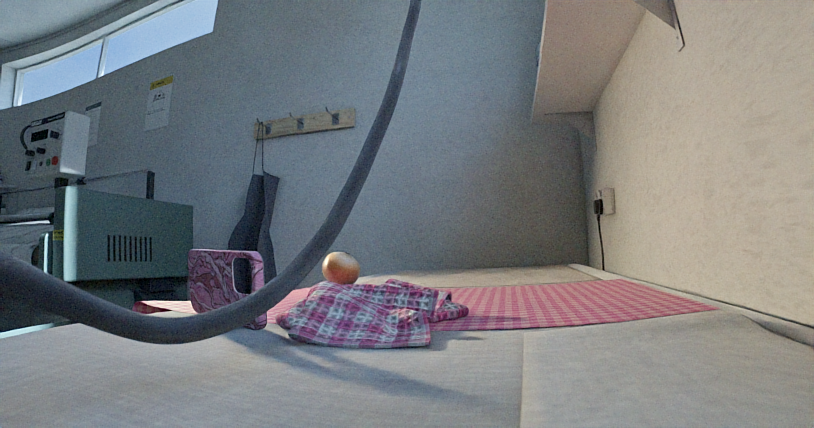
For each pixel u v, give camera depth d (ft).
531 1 5.265
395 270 5.398
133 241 4.722
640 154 2.600
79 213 3.860
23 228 5.573
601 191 3.526
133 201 4.768
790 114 1.008
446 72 5.480
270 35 6.297
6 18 7.754
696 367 0.597
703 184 1.618
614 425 0.453
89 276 3.928
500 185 5.163
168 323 0.614
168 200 6.529
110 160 7.128
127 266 4.569
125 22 7.816
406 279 3.580
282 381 0.789
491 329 1.274
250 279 5.749
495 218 5.140
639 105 2.501
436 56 5.538
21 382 0.612
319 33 6.053
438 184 5.365
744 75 1.194
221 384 0.732
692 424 0.410
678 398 0.490
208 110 6.470
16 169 8.284
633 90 2.588
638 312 1.254
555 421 0.506
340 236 5.635
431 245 5.312
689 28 1.550
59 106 7.985
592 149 4.246
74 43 8.255
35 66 8.990
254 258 1.331
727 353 0.637
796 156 0.996
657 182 2.289
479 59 5.382
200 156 6.413
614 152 3.325
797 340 0.715
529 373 0.752
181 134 6.589
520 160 5.127
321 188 5.774
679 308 1.190
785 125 1.028
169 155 6.623
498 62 5.312
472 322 1.414
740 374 0.536
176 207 5.631
